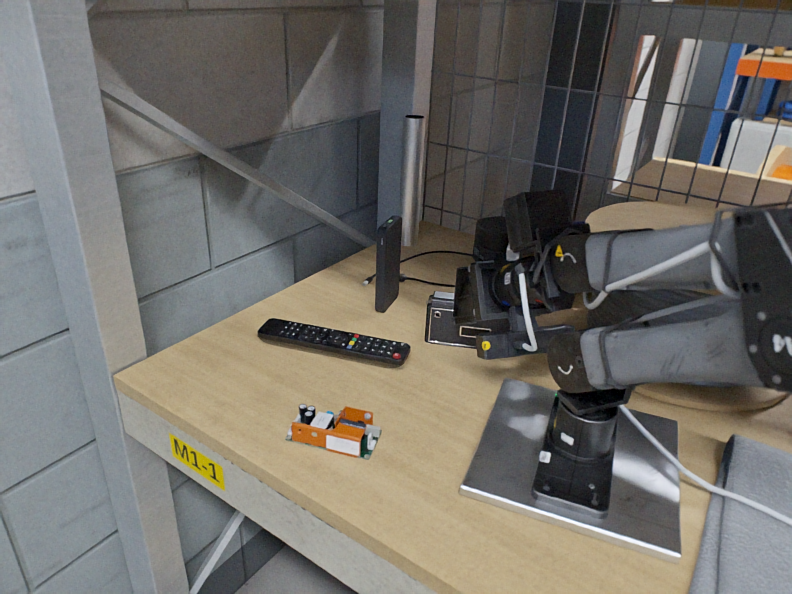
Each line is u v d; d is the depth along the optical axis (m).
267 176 0.980
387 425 0.732
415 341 0.902
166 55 0.849
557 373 0.654
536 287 0.681
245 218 1.064
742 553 0.572
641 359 0.533
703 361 0.470
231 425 0.721
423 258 1.167
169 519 0.976
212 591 1.315
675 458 0.681
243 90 0.978
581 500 0.607
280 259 1.172
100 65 0.778
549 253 0.652
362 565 0.618
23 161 0.737
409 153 1.130
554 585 0.547
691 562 0.574
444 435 0.720
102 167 0.705
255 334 0.902
